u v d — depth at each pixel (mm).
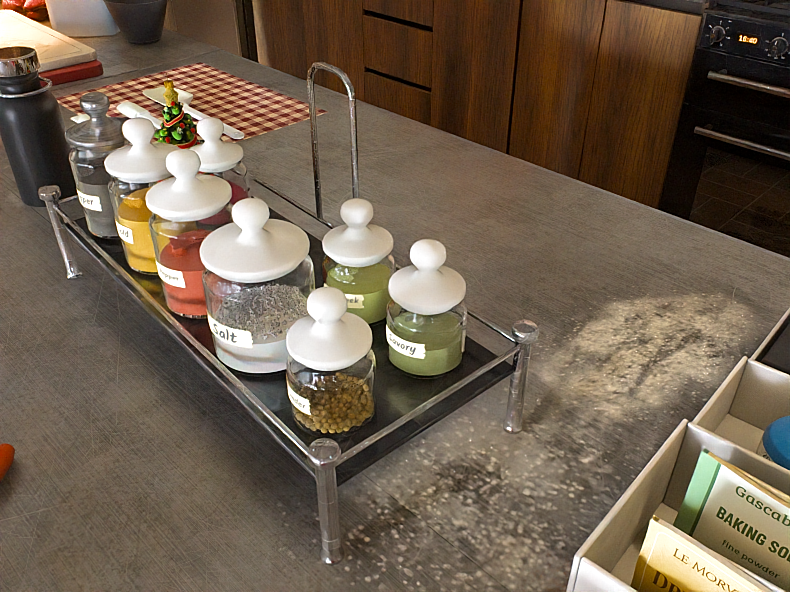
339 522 526
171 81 852
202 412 618
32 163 887
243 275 501
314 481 557
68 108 1205
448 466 570
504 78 2649
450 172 1010
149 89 1283
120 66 1392
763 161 2083
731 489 433
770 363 576
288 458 576
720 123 2126
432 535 517
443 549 508
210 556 502
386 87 3112
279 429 511
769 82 1984
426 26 2884
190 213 558
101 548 507
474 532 519
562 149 2596
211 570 493
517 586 484
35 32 1454
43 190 725
